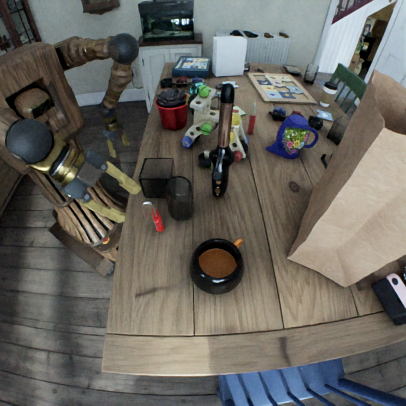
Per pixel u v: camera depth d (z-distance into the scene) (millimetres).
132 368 347
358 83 887
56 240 1318
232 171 644
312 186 614
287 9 1645
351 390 464
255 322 401
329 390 519
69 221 1016
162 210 560
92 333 1000
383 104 347
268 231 524
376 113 223
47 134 297
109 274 1199
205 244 433
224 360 359
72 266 1217
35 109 564
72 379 855
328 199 323
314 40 1866
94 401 806
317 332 383
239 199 582
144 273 460
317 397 463
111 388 849
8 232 1340
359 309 404
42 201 1512
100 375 881
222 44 933
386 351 910
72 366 892
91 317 1049
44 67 559
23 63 496
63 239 1178
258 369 348
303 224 507
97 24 1693
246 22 1765
